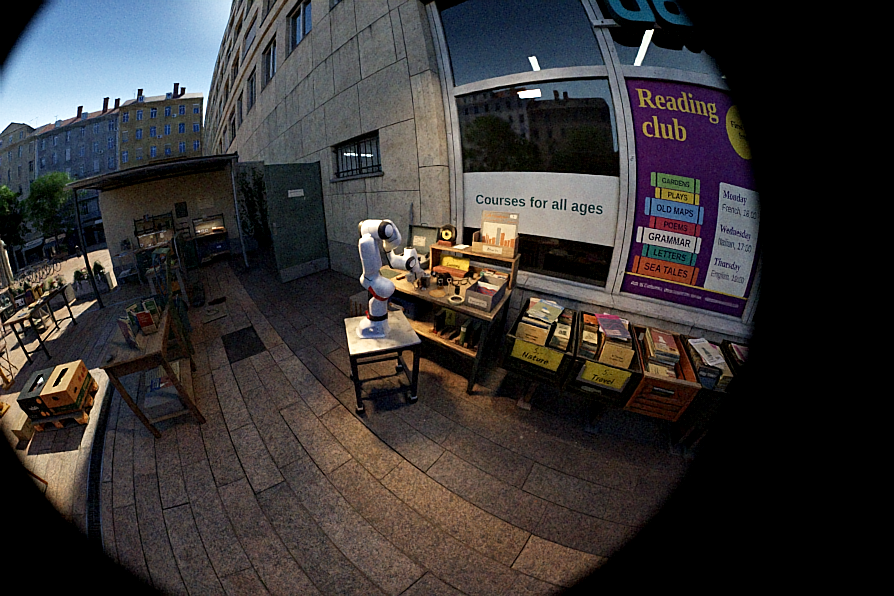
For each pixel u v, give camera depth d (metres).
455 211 2.448
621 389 0.535
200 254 5.640
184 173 4.962
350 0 2.353
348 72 2.887
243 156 8.622
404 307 1.924
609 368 0.617
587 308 1.318
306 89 3.857
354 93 2.916
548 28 1.064
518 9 1.167
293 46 4.208
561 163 3.633
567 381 0.809
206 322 2.598
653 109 0.604
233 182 4.385
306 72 3.732
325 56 3.182
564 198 1.530
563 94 3.059
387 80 2.421
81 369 0.910
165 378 1.253
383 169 2.883
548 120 3.569
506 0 1.193
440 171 2.267
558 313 1.115
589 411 0.828
